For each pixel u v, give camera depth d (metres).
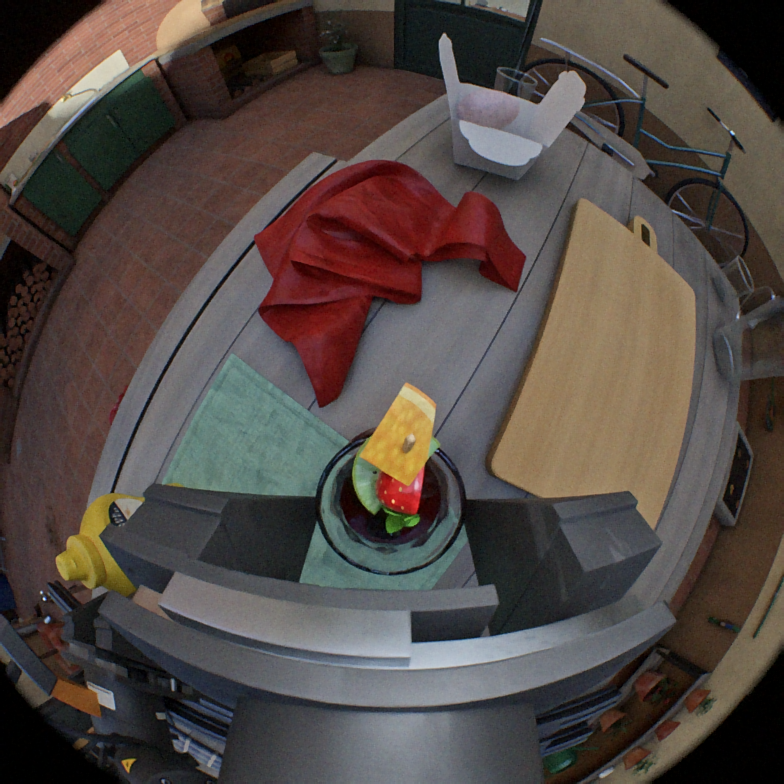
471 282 0.314
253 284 0.318
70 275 1.219
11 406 0.982
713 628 0.427
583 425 0.267
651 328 0.283
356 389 0.297
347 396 0.296
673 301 0.290
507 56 0.974
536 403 0.272
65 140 0.557
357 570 0.266
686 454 0.275
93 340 1.120
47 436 1.033
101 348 1.110
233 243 0.667
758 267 0.727
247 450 0.287
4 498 0.924
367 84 1.416
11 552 0.815
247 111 1.398
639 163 0.907
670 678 0.433
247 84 1.371
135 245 1.210
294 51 1.301
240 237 0.669
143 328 1.117
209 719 0.201
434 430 0.289
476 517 0.120
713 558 0.801
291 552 0.100
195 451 0.287
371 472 0.128
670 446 0.259
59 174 0.709
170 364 0.633
